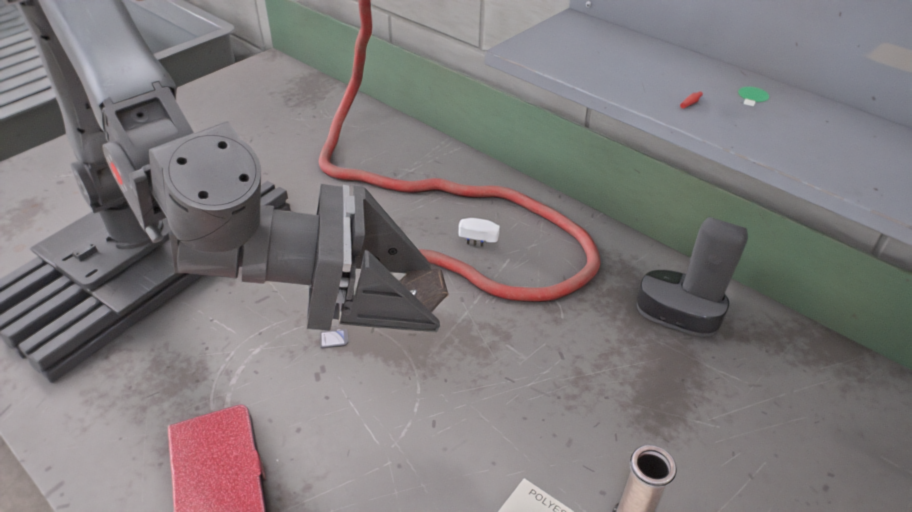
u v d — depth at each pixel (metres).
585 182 0.979
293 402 0.742
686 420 0.730
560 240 0.943
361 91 1.235
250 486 0.646
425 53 1.152
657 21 0.818
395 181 1.011
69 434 0.708
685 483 0.675
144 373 0.768
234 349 0.795
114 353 0.788
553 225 0.966
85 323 0.768
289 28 1.288
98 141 0.721
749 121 0.690
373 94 1.215
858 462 0.693
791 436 0.716
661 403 0.746
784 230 0.803
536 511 0.652
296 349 0.796
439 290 0.574
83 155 0.721
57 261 0.819
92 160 0.726
